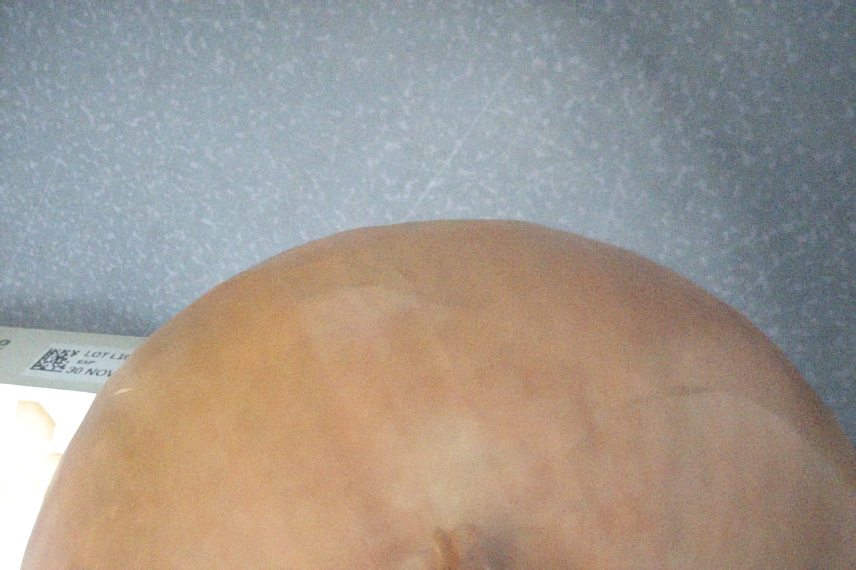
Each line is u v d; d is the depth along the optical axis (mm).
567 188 222
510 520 82
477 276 93
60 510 100
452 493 83
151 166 261
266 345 93
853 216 202
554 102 214
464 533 78
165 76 248
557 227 227
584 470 83
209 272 270
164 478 91
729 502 86
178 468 90
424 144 230
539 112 216
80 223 279
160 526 89
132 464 94
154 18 242
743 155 205
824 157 199
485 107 220
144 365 102
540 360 87
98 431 101
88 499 96
